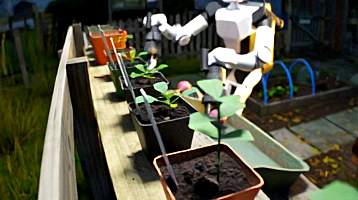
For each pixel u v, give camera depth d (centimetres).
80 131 59.5
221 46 552.7
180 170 30.4
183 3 665.4
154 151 41.3
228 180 28.3
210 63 118.4
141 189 38.2
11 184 210.2
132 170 42.4
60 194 20.1
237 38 155.4
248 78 170.2
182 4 672.2
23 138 250.9
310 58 590.8
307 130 287.8
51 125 30.0
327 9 621.4
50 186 20.1
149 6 591.3
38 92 387.6
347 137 266.9
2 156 250.7
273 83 405.1
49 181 20.6
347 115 316.1
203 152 33.0
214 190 27.1
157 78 60.7
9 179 214.1
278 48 562.1
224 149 33.3
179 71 498.3
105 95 72.8
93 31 120.7
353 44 794.5
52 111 33.7
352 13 770.1
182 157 32.2
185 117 40.3
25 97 401.8
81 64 54.4
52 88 405.0
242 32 151.3
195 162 31.8
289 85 366.7
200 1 537.6
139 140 46.6
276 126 300.9
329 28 632.3
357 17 860.4
